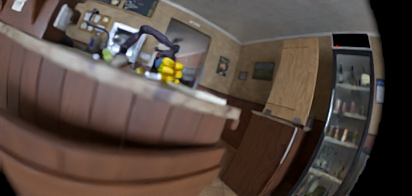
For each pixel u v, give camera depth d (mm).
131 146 285
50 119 200
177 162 231
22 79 153
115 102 267
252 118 1231
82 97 237
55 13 213
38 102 183
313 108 1121
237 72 2929
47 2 179
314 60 771
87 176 126
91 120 247
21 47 141
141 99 288
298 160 1017
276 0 1225
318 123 967
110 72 222
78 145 130
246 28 2318
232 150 2232
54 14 210
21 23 137
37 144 77
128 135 281
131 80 237
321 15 851
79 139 234
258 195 695
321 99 1028
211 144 368
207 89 2795
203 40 3911
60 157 101
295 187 556
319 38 1162
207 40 3794
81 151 124
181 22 2522
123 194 148
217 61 2832
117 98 268
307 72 818
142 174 187
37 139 79
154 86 254
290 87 945
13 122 52
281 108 943
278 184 841
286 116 858
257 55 2482
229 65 2961
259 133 1078
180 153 242
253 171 923
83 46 1860
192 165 262
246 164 1038
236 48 3008
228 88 3003
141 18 2200
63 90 216
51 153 92
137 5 2098
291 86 939
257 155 981
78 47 1804
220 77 2893
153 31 896
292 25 1475
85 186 108
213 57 2788
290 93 921
